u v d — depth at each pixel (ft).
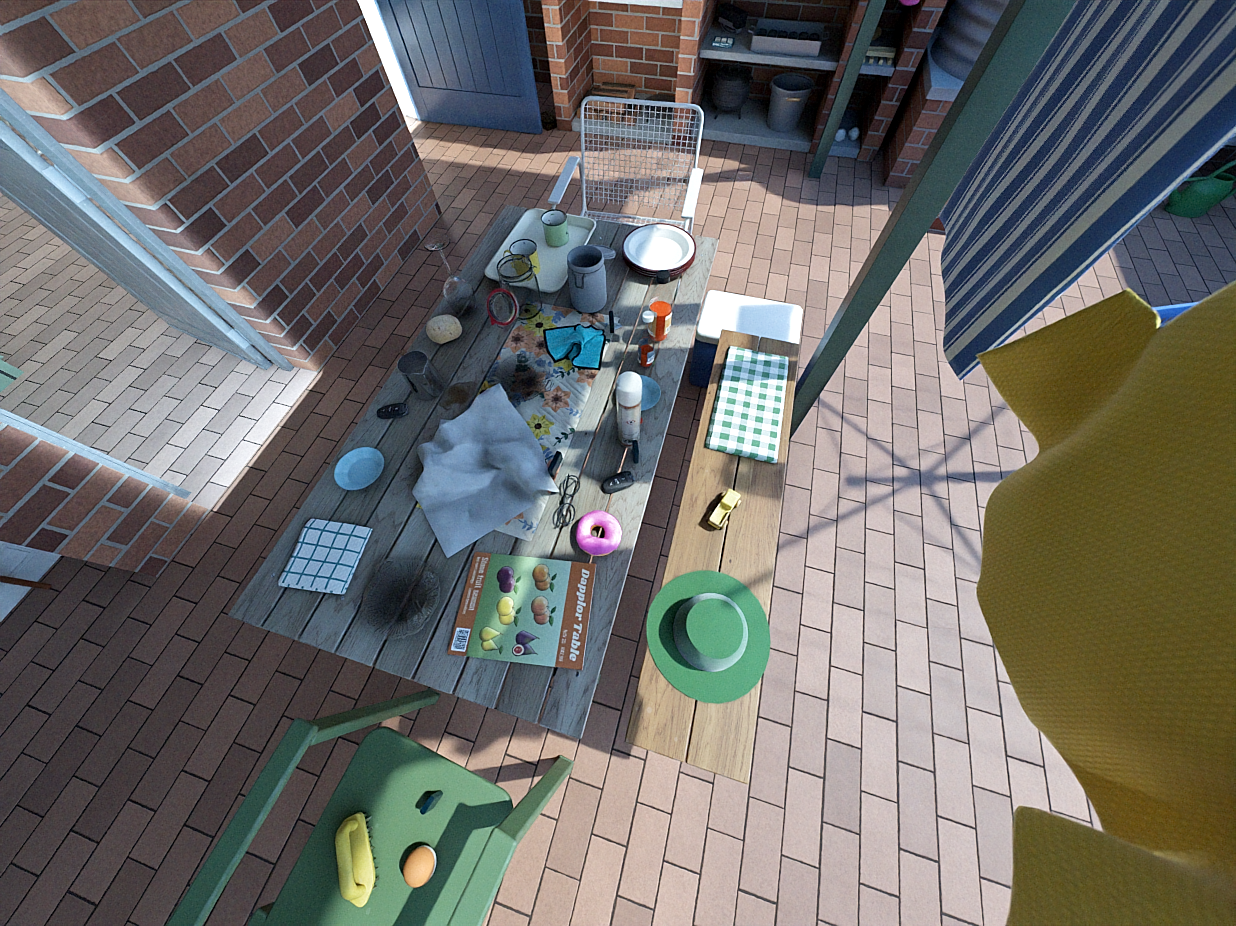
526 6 10.585
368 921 2.983
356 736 4.670
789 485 6.000
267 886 4.103
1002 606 1.663
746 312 5.982
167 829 4.319
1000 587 1.685
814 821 4.263
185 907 2.459
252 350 6.799
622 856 4.162
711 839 4.211
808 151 10.012
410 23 9.293
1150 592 1.161
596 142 10.400
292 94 5.745
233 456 6.377
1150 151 1.476
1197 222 8.575
